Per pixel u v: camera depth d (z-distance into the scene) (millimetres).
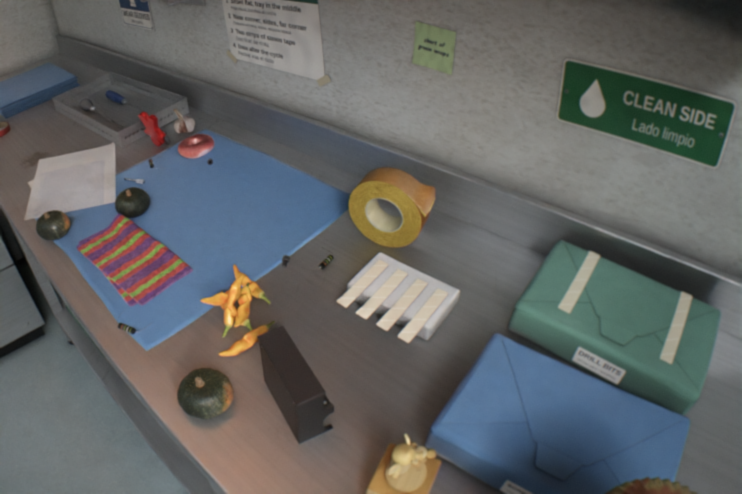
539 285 539
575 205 600
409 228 724
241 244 866
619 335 418
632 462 283
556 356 487
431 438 428
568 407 375
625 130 499
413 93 811
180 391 568
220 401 546
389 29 803
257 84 1183
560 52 556
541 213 633
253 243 861
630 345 401
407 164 847
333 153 1009
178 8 1338
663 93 437
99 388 1611
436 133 798
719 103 369
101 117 1501
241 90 1248
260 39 1105
